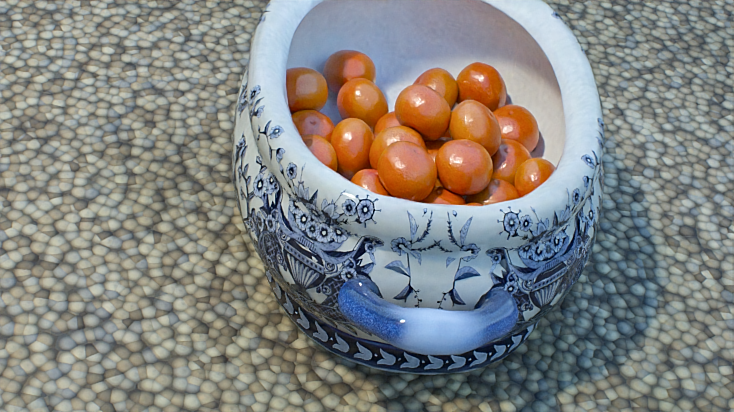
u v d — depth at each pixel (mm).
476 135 1580
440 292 1368
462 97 1715
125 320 1476
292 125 1432
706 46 2009
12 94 1736
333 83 1704
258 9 1939
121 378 1416
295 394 1429
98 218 1588
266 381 1437
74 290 1499
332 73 1700
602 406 1466
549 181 1412
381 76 1770
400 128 1584
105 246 1555
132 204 1612
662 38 2009
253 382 1434
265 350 1469
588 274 1616
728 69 1971
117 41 1845
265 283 1543
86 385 1403
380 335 1331
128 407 1389
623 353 1527
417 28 1761
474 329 1324
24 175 1627
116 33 1858
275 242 1411
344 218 1354
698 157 1808
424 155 1534
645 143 1816
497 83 1703
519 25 1690
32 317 1462
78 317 1471
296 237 1389
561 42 1594
